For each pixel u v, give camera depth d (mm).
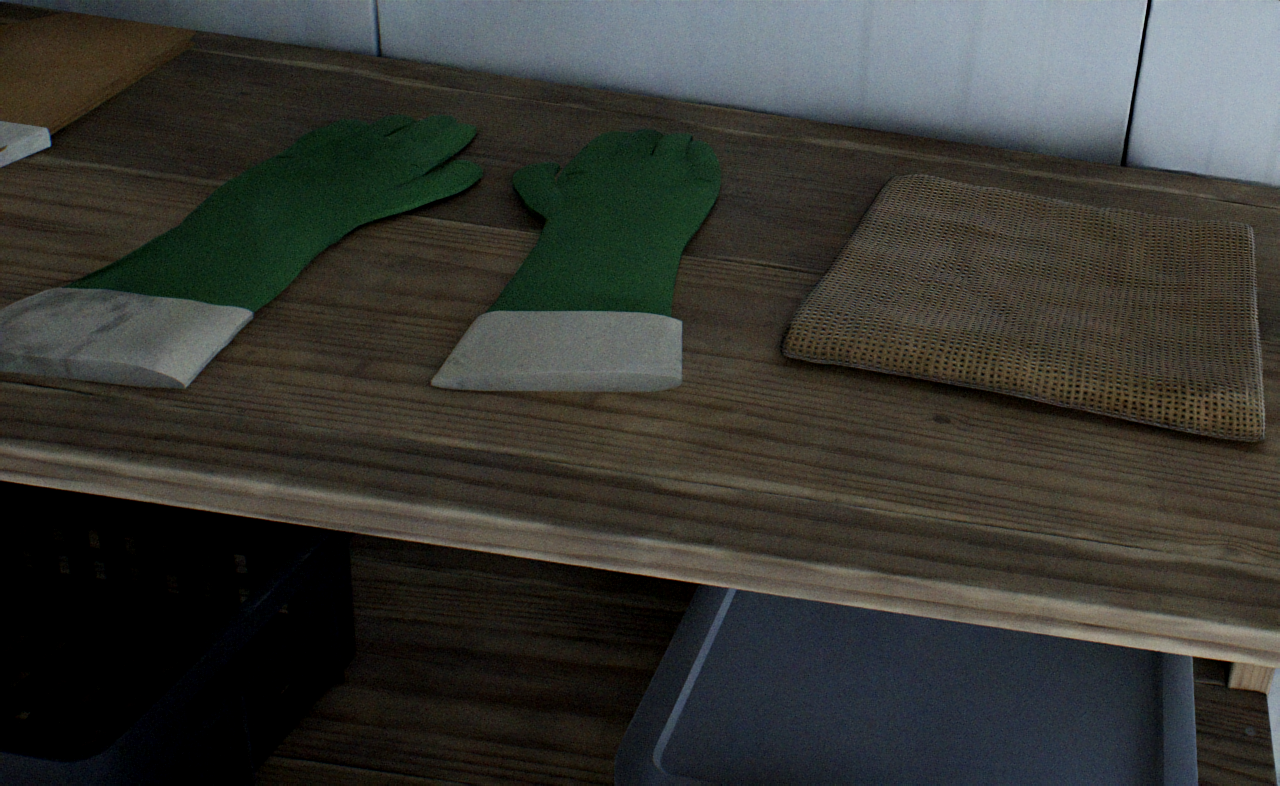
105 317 526
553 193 690
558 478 483
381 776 828
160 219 626
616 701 910
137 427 477
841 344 574
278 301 571
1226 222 744
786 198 750
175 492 462
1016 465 531
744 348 588
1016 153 871
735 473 501
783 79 876
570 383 536
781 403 550
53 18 831
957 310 622
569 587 1009
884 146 849
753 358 581
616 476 489
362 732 857
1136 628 461
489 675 916
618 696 915
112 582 916
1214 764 931
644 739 701
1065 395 568
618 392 541
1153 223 740
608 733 884
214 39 865
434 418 507
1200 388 573
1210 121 870
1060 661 805
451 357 538
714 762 698
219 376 514
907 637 806
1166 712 771
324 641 867
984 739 739
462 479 475
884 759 716
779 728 726
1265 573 488
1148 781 726
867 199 765
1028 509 505
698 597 808
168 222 624
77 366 497
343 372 528
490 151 755
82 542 905
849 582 460
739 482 496
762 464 508
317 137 713
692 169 744
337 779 821
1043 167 853
